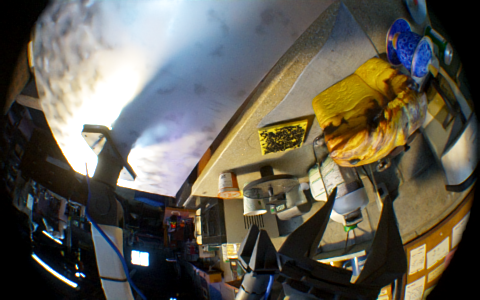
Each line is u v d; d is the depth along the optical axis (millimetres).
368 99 161
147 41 106
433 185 178
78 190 1368
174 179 357
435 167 183
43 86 64
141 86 146
